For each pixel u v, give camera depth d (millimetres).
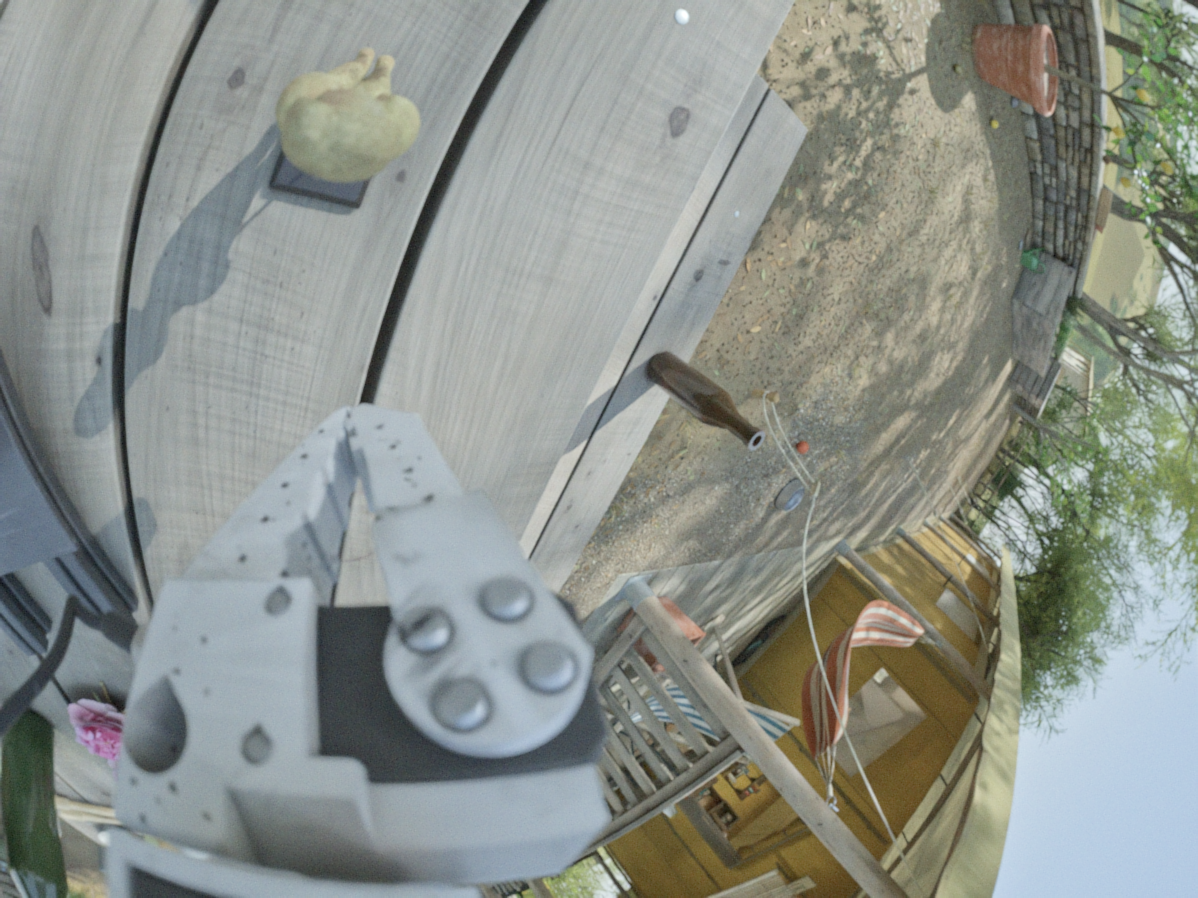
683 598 2558
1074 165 1711
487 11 145
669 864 4821
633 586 2082
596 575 1913
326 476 86
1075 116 1302
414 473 84
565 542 912
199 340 165
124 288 136
